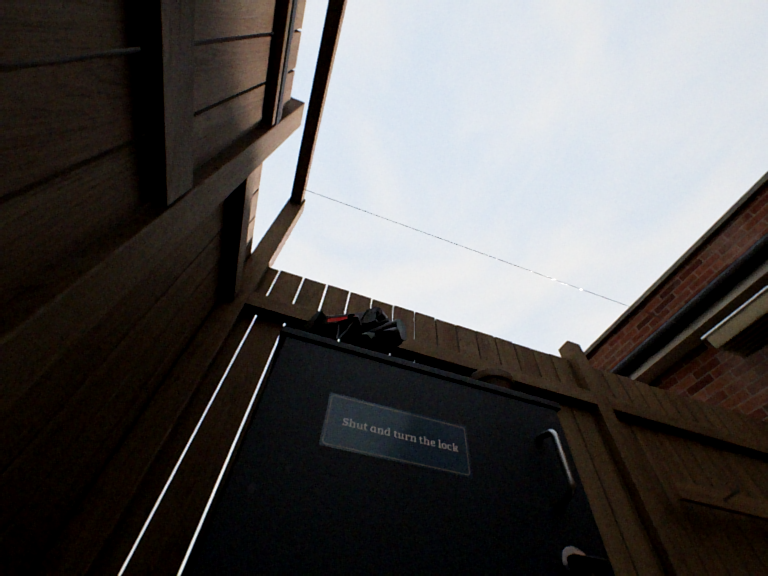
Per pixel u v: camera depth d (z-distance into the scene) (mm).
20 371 353
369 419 560
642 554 1141
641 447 1525
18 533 563
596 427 1521
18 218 325
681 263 3175
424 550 450
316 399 553
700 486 1340
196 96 562
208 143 653
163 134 466
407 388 635
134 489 767
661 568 1129
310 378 578
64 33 314
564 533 537
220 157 720
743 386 2486
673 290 3206
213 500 838
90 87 359
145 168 489
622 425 1584
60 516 669
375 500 474
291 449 483
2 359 328
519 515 532
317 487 460
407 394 625
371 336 940
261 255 1490
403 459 531
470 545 475
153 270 726
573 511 570
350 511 453
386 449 533
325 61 1518
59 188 359
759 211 2724
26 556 603
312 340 635
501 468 582
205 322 1145
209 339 1104
